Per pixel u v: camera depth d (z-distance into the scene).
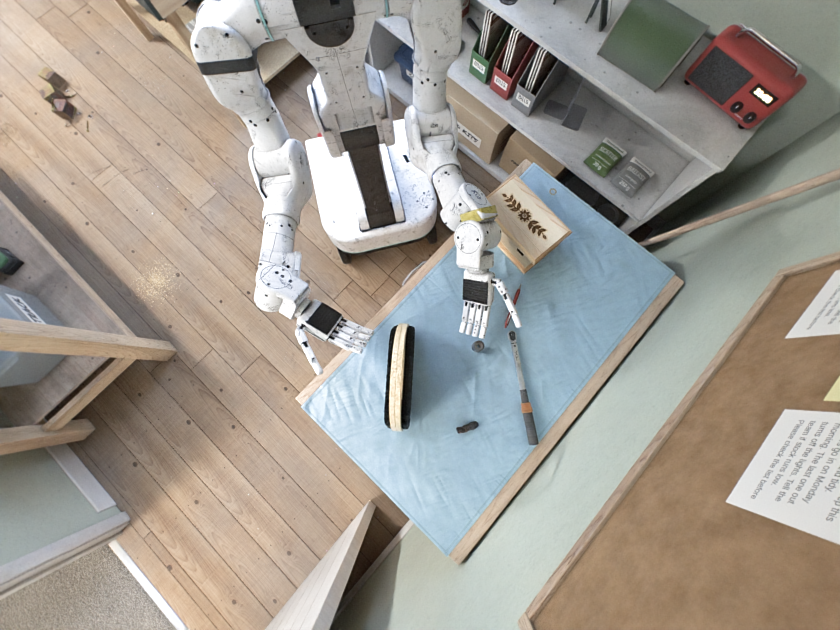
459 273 1.066
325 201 1.574
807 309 0.574
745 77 0.993
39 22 2.234
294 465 1.702
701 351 0.753
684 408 0.630
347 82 0.904
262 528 1.646
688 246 1.307
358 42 0.795
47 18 2.241
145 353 1.630
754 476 0.440
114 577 1.606
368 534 1.641
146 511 1.661
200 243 1.934
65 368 1.554
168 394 1.770
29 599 1.589
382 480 0.948
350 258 1.840
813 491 0.376
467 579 0.850
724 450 0.505
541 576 0.645
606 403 0.928
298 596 1.387
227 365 1.799
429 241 1.838
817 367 0.482
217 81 0.749
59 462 1.620
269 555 1.623
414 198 1.577
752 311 0.673
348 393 0.994
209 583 1.601
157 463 1.704
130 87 2.137
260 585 1.599
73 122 2.088
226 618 1.573
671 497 0.521
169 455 1.711
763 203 0.897
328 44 0.770
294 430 1.735
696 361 0.741
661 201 1.385
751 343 0.624
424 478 0.949
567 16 1.188
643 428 0.720
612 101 1.556
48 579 1.605
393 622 1.011
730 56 0.990
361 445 0.966
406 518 1.654
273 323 1.846
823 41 1.008
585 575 0.545
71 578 1.605
